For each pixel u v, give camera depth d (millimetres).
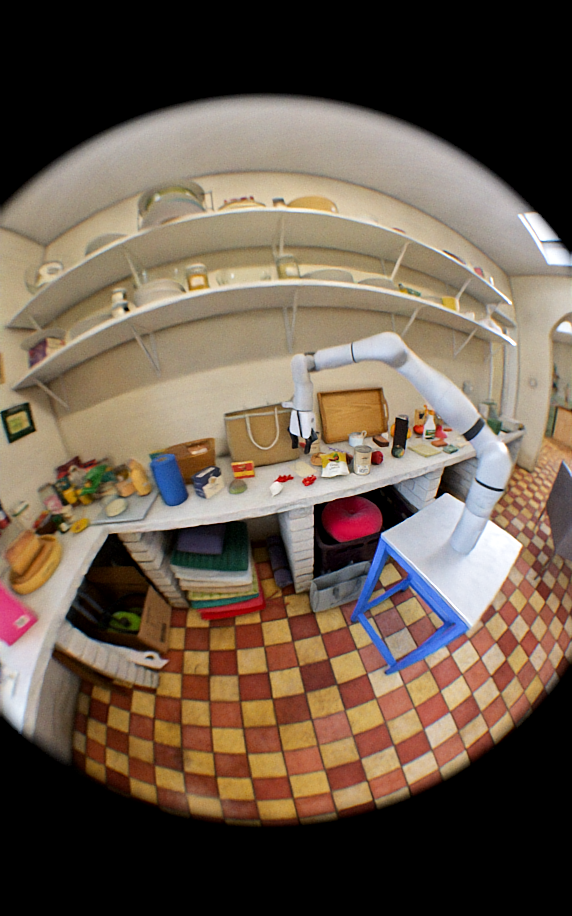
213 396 1087
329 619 907
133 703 406
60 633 278
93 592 862
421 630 661
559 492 423
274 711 468
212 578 949
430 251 528
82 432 1029
